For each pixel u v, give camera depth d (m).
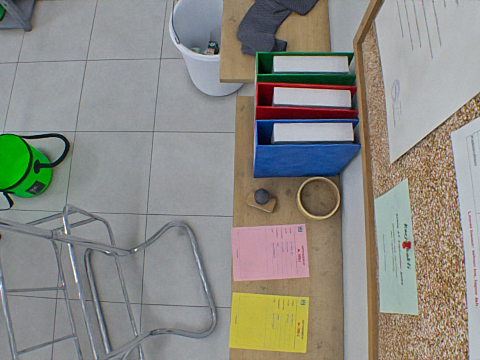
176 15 1.578
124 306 1.686
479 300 0.273
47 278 1.719
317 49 0.904
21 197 1.814
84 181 1.829
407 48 0.421
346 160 0.696
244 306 0.747
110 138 1.879
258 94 0.682
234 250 0.774
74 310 1.683
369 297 0.526
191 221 1.775
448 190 0.335
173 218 1.780
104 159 1.854
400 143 0.439
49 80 1.966
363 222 0.635
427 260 0.372
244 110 0.847
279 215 0.791
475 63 0.290
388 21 0.476
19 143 1.738
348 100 0.642
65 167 1.847
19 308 1.686
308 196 0.799
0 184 1.726
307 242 0.776
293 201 0.797
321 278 0.759
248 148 0.826
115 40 2.015
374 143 0.549
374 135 0.549
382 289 0.485
